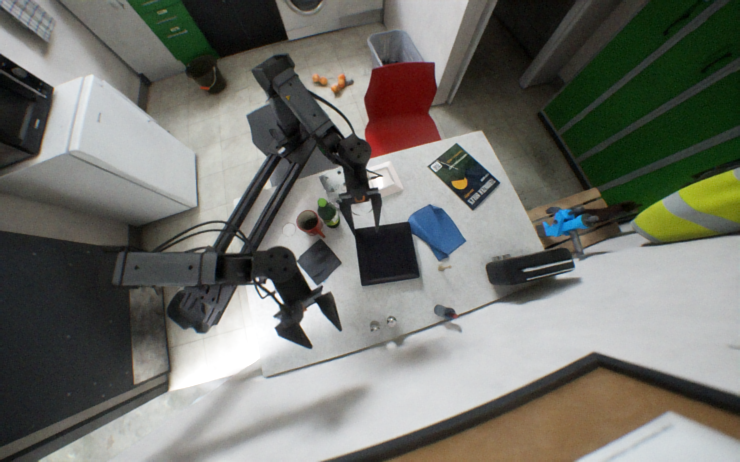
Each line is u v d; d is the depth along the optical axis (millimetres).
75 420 817
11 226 882
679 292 350
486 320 620
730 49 765
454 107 1893
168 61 1920
